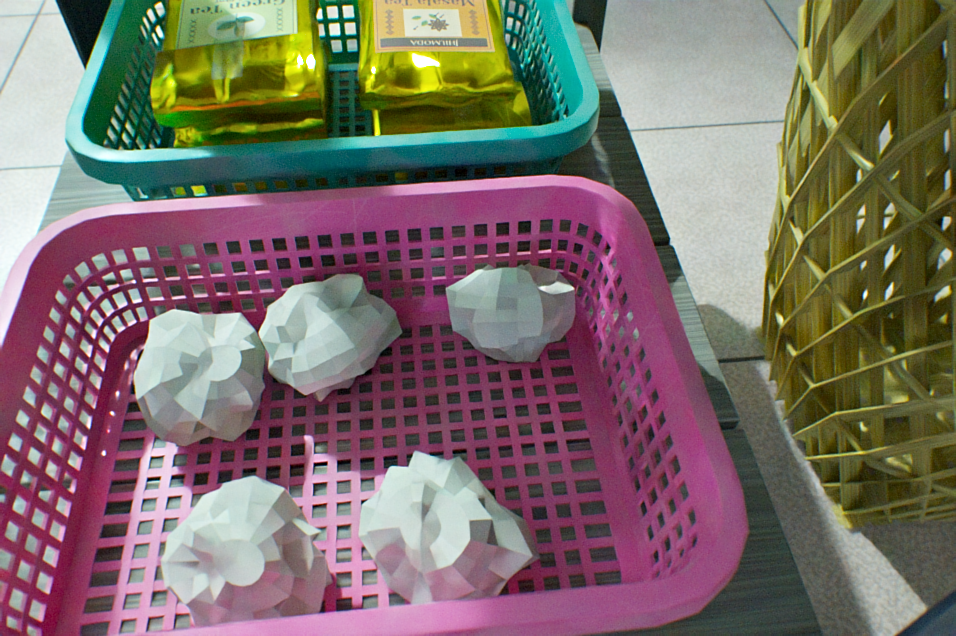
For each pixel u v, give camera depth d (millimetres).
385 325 381
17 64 1005
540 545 350
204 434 369
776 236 603
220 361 361
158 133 522
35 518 359
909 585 571
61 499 365
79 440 385
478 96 435
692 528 302
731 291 756
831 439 586
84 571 341
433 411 395
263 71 415
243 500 314
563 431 388
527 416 394
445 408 396
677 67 1006
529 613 258
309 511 360
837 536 595
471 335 397
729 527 277
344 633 253
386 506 318
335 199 389
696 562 270
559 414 394
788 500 614
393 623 255
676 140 908
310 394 402
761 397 677
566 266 426
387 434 387
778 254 580
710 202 839
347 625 255
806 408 597
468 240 411
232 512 311
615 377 382
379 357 417
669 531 320
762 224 817
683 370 322
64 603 332
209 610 305
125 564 343
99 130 445
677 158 887
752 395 678
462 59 438
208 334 374
